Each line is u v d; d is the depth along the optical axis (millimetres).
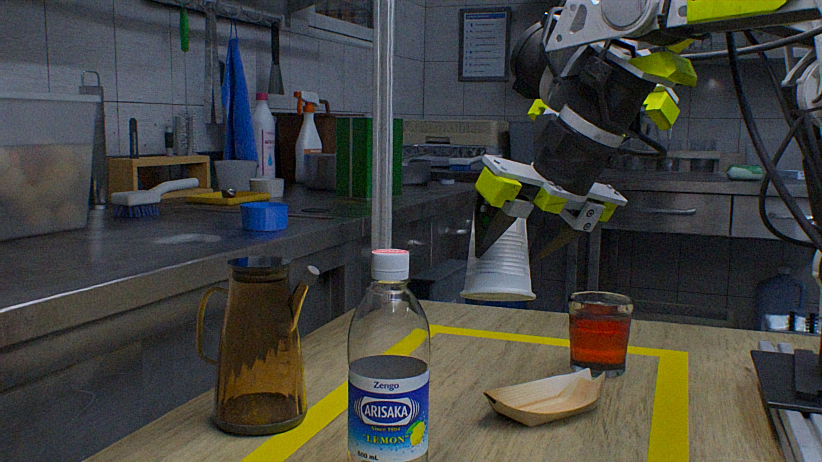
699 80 3331
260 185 1899
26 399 834
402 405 649
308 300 1448
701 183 2722
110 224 1417
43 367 842
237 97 2200
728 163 3308
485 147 3161
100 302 897
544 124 814
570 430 853
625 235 3524
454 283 2869
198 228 1385
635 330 1273
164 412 1082
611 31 599
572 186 658
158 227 1389
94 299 888
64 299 847
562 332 1253
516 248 710
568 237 727
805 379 867
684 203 2783
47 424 863
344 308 1530
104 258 1077
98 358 928
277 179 1971
